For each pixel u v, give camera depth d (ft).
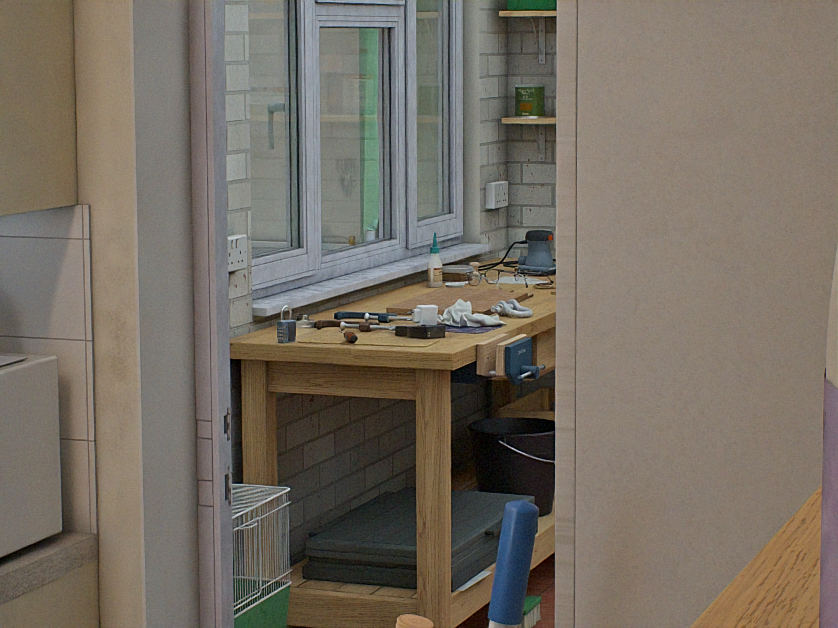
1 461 9.842
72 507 10.565
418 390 17.453
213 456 10.938
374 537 18.561
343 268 20.740
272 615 15.487
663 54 5.455
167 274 10.584
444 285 21.702
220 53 10.839
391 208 22.046
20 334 10.550
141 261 10.326
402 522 19.130
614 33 5.494
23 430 10.011
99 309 10.401
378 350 17.336
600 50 5.512
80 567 10.399
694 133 5.452
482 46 23.669
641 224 5.530
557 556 5.729
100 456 10.500
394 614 17.829
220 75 10.850
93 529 10.538
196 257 10.834
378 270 21.192
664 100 5.469
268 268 19.032
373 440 21.121
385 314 18.894
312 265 19.939
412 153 22.236
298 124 19.648
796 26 5.327
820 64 5.318
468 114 23.714
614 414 5.619
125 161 10.252
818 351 5.407
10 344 10.577
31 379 10.060
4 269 10.537
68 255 10.399
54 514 10.309
